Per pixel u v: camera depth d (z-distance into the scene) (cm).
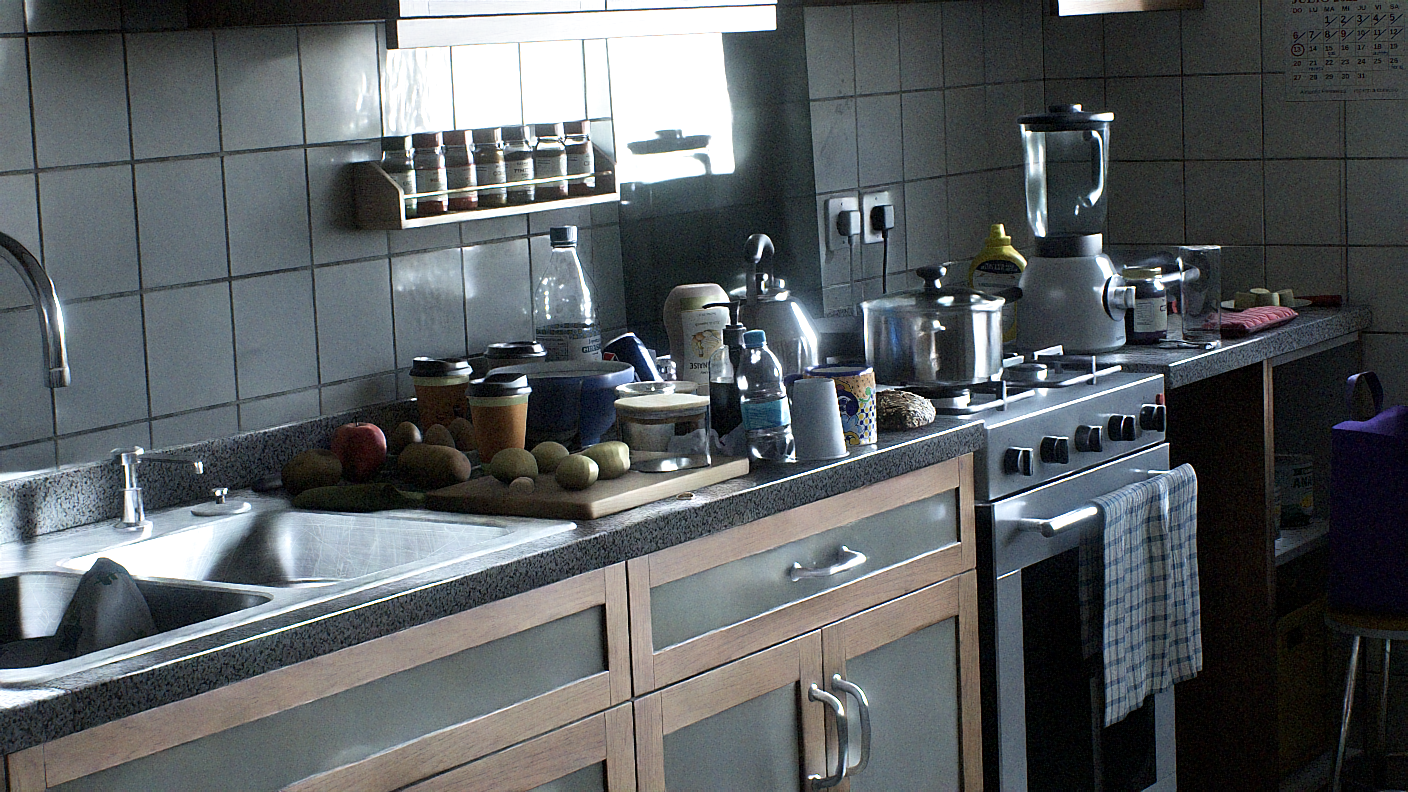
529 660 298.5
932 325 368.1
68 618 278.7
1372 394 471.4
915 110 483.1
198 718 256.5
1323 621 497.5
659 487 322.4
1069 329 436.8
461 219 368.9
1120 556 394.3
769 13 383.8
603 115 408.0
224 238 343.9
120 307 329.9
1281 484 490.1
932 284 393.1
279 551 326.7
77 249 323.9
